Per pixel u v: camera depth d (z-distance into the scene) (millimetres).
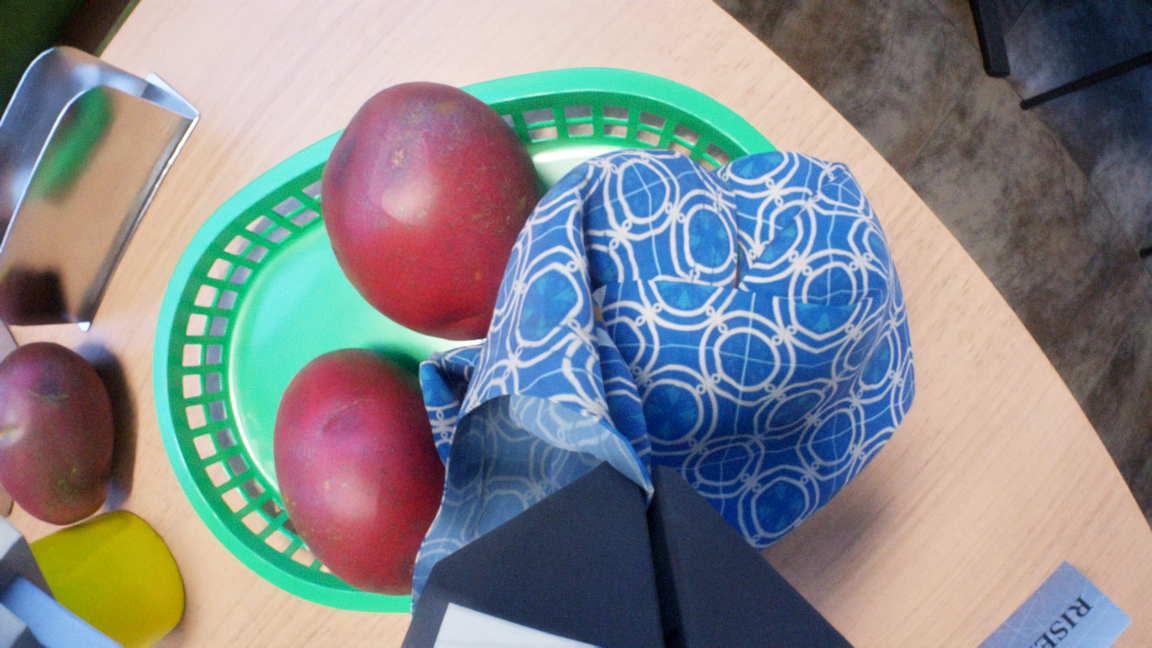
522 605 59
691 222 177
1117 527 224
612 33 230
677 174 177
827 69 943
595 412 105
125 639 202
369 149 154
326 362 195
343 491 168
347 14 236
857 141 226
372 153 153
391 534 171
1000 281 939
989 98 924
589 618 60
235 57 240
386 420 181
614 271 171
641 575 72
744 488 195
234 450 238
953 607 231
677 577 75
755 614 70
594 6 230
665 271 176
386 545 172
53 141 170
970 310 226
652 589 69
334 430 175
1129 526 223
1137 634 224
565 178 155
